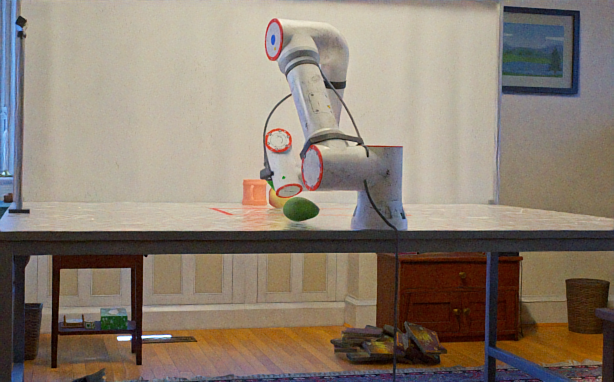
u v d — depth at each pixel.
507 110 5.603
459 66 3.908
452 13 3.891
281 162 2.802
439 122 3.886
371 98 3.818
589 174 5.747
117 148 3.574
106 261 4.407
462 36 3.907
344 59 2.736
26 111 3.495
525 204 5.647
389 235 2.464
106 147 3.567
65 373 4.257
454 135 3.909
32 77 3.495
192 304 5.381
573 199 5.725
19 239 2.238
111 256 4.412
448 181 3.904
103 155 3.566
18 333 3.454
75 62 3.529
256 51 3.699
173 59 3.618
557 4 5.665
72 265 4.369
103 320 4.435
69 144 3.532
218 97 3.666
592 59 5.731
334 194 3.794
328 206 3.534
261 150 3.716
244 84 3.688
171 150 3.626
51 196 3.514
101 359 4.557
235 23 3.669
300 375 4.286
